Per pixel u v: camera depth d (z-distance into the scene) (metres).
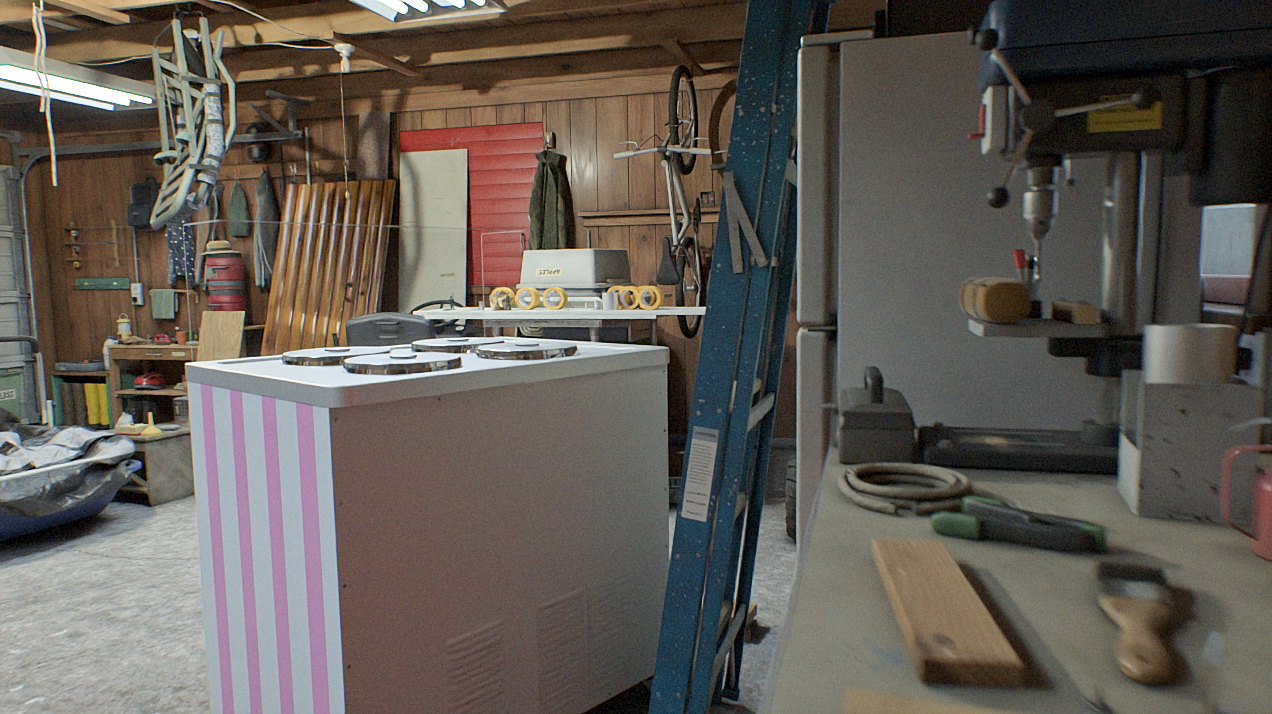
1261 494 0.800
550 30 5.162
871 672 0.589
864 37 1.518
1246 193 1.087
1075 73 1.131
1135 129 1.119
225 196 6.819
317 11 4.732
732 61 5.646
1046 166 1.169
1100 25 1.085
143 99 5.909
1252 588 0.730
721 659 2.018
